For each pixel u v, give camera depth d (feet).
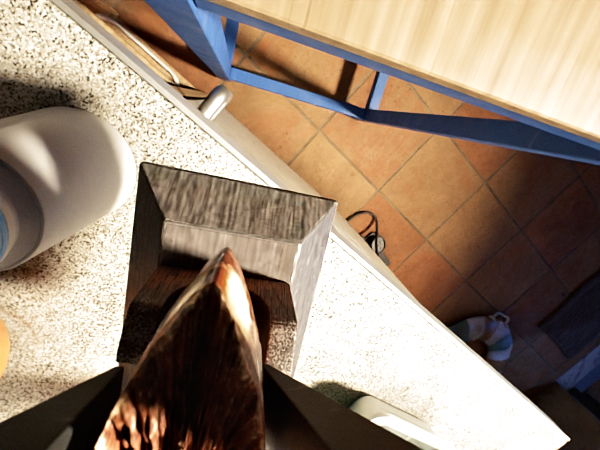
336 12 0.519
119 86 0.557
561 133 0.817
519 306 5.192
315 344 0.851
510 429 1.169
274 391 0.211
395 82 3.532
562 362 5.951
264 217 0.359
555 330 5.536
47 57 0.523
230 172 0.646
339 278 0.789
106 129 0.546
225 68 1.956
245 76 2.833
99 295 0.689
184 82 3.012
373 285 0.816
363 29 0.536
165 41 2.999
